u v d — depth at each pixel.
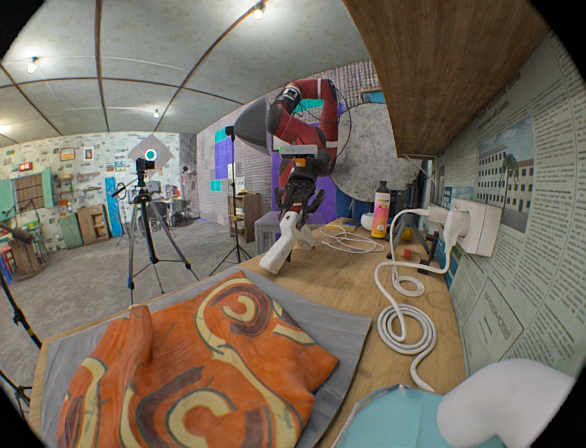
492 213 0.110
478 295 0.121
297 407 0.085
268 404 0.091
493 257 0.108
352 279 0.315
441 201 0.398
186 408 0.074
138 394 0.059
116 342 0.111
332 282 0.309
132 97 1.492
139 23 0.445
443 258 0.308
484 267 0.125
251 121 1.279
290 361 0.118
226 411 0.081
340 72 1.534
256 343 0.147
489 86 0.065
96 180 2.255
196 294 0.247
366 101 0.772
